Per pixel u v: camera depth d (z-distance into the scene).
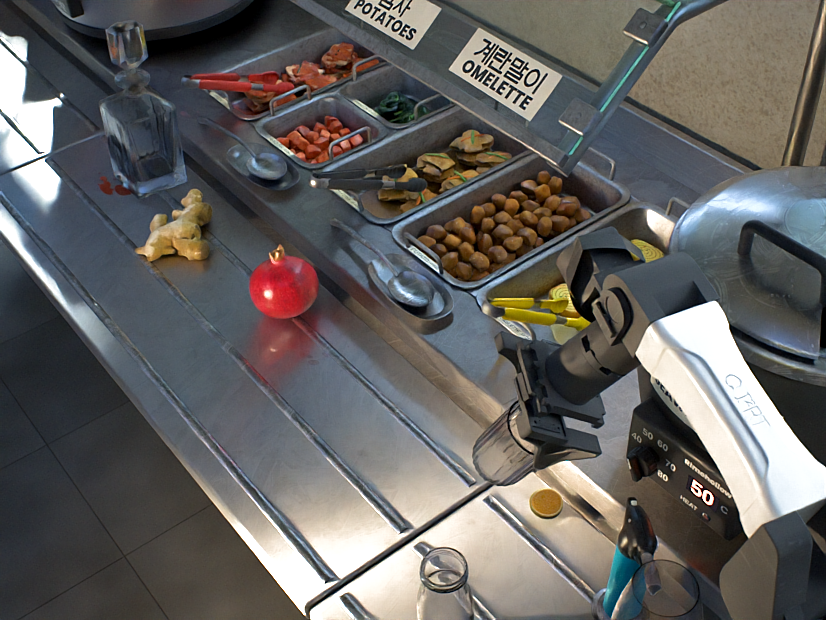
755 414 0.800
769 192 1.095
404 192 1.701
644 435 1.124
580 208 1.636
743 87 1.468
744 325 0.979
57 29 2.087
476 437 1.332
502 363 1.351
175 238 1.616
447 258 1.524
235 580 2.183
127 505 2.338
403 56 1.186
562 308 1.478
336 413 1.373
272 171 1.679
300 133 1.809
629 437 1.151
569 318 1.403
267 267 1.468
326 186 1.550
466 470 1.294
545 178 1.665
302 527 1.244
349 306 1.525
